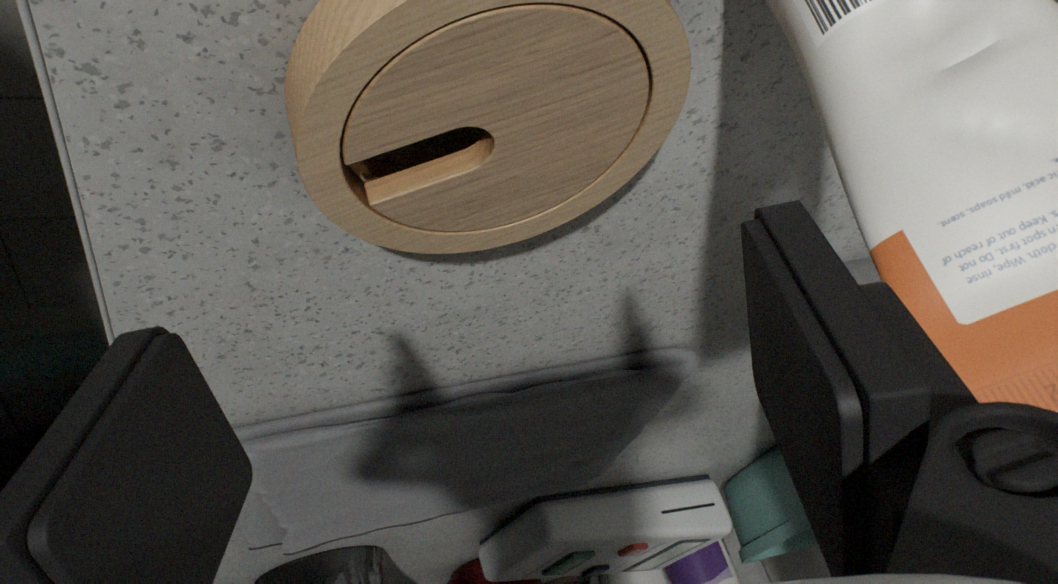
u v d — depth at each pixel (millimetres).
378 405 357
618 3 172
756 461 686
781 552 737
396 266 269
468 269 284
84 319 1773
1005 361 131
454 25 164
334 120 177
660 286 342
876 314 78
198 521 110
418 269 275
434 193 210
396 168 226
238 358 293
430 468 446
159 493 102
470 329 326
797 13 162
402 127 185
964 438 69
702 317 385
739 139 263
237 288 254
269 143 204
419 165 210
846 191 152
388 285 278
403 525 516
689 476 680
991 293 135
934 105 142
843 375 74
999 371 131
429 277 281
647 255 314
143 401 102
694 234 310
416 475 451
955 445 69
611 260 309
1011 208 136
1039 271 134
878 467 73
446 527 595
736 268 348
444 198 213
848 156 150
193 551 107
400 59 168
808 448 89
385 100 177
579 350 377
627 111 204
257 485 382
